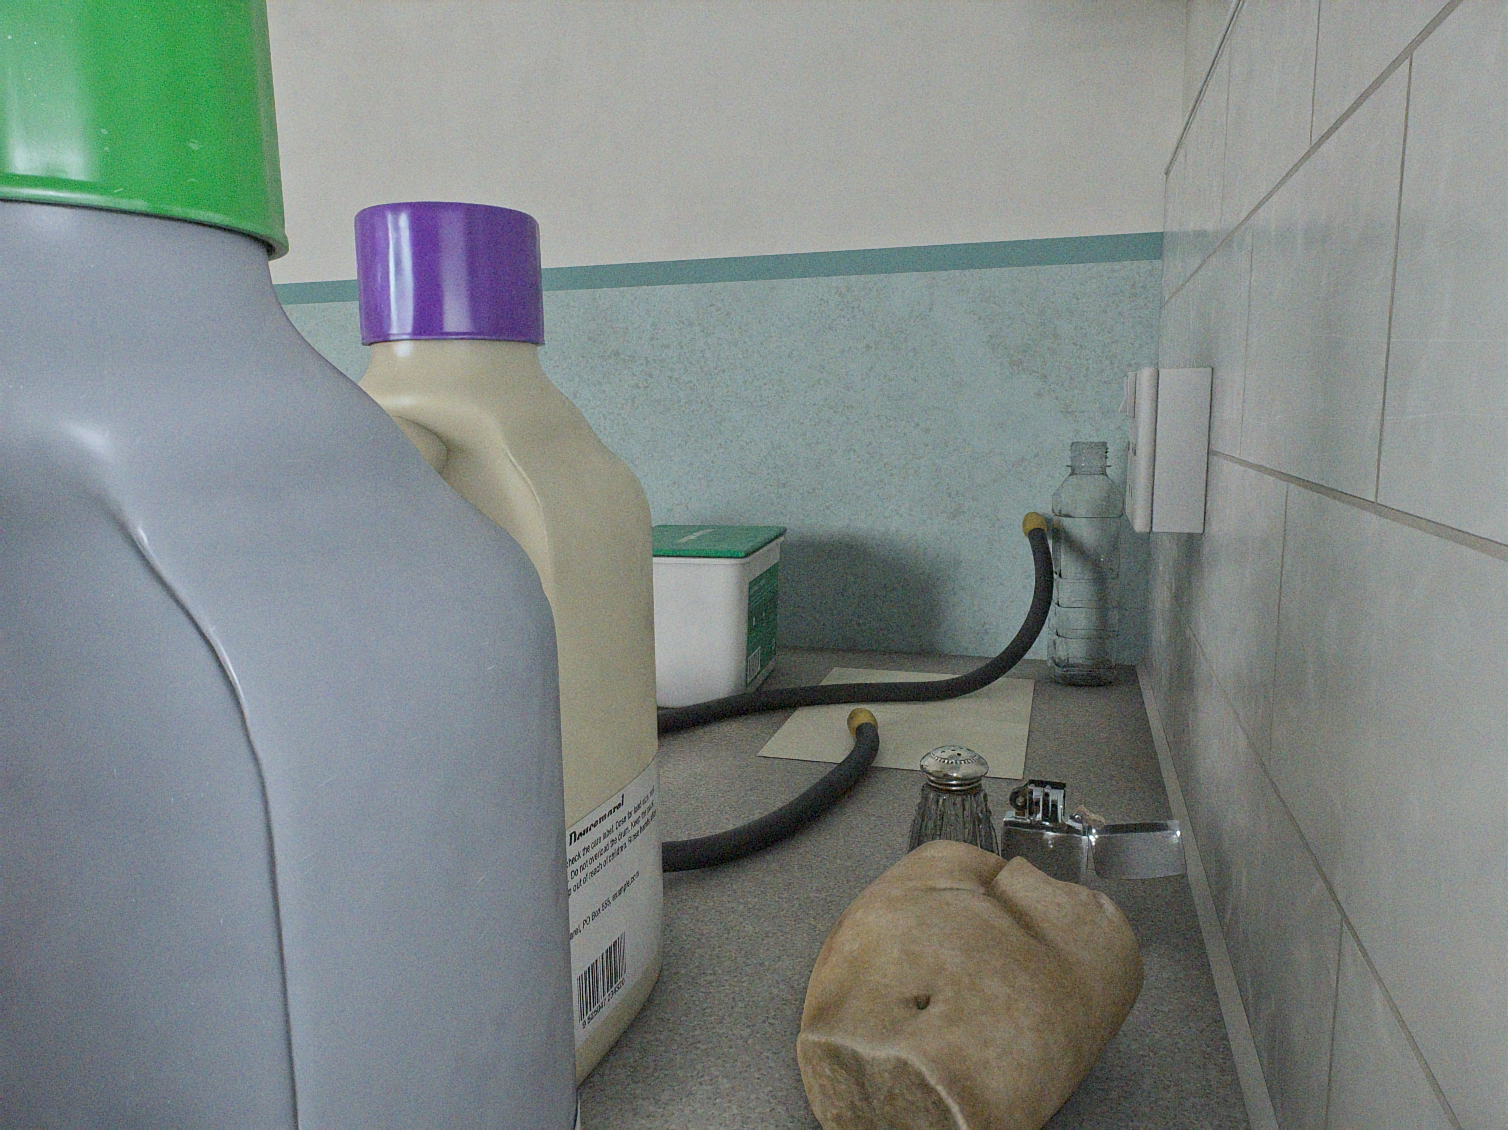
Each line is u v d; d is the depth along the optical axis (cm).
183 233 11.6
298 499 12.4
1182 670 60.0
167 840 10.5
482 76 98.9
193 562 10.6
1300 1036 29.1
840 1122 30.8
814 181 91.1
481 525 16.5
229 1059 10.8
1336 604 26.8
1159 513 53.2
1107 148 83.8
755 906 46.9
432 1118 13.3
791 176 91.7
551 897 17.3
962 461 91.0
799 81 90.2
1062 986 31.0
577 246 98.7
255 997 10.7
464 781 13.9
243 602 10.8
